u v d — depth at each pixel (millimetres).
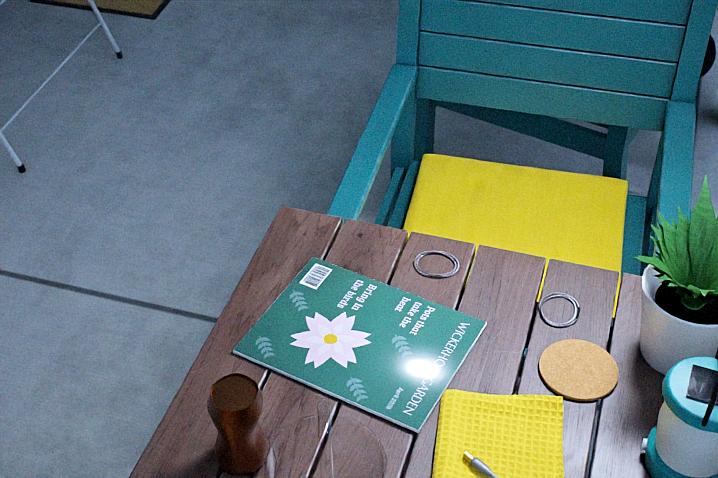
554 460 1200
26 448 2114
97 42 3299
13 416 2176
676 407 1094
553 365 1309
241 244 2567
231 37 3310
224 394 1142
